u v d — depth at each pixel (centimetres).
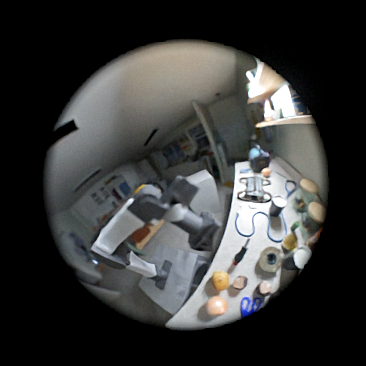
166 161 421.5
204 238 14.7
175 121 191.5
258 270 9.5
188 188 16.6
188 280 20.2
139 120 100.0
